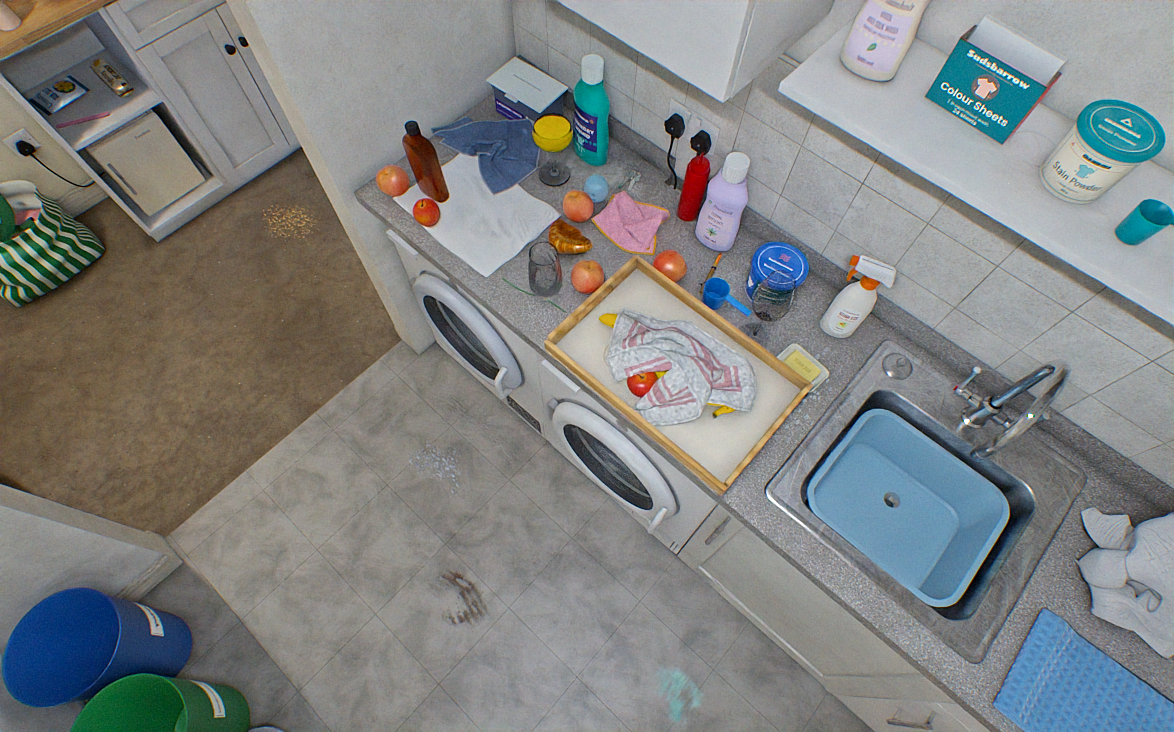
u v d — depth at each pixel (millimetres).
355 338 2472
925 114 951
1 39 1858
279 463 2252
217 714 1713
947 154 917
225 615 2033
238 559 2108
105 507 2175
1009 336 1291
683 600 2076
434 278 1796
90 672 1846
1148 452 1252
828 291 1528
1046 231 860
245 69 2426
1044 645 1171
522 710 1932
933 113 952
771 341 1467
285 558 2112
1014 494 1363
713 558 1776
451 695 1946
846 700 1815
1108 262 839
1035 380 1193
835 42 1017
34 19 1897
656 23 975
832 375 1432
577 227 1598
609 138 1730
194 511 2174
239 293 2551
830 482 1508
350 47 1388
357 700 1936
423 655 1993
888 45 922
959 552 1380
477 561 2118
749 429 1341
